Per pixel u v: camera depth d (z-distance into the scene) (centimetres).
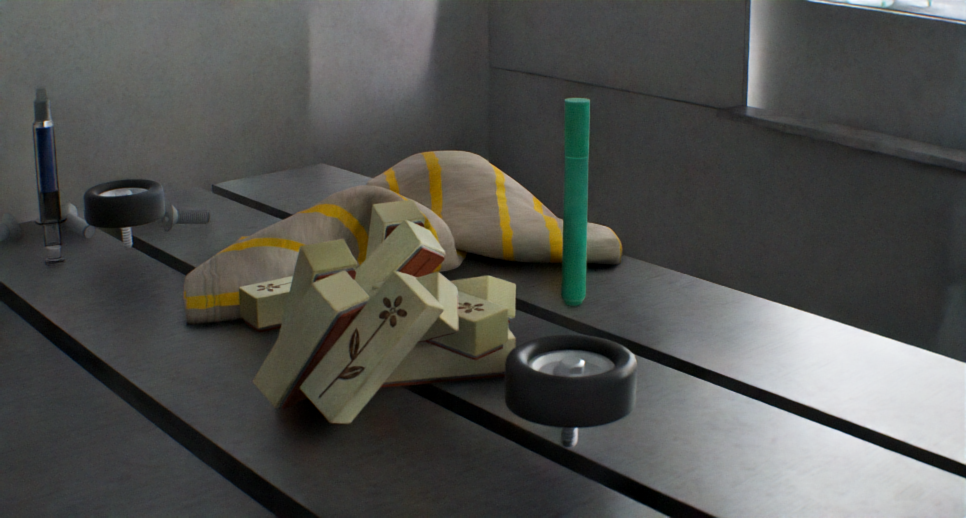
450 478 53.9
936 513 49.5
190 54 162.5
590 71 180.3
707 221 168.8
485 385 63.9
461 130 197.3
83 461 54.7
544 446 58.0
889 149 136.8
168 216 92.2
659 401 61.8
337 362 58.1
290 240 76.8
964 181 135.7
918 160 133.9
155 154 162.7
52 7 147.3
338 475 54.1
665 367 66.1
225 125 168.9
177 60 161.4
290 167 177.7
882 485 52.3
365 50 181.4
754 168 160.4
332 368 58.1
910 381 63.5
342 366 57.9
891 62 143.3
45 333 76.0
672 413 60.4
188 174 166.9
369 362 57.3
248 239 76.6
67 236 90.7
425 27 187.6
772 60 157.6
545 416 53.7
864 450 55.7
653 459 55.5
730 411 60.4
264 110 172.5
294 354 59.0
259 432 58.3
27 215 152.1
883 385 63.1
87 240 89.6
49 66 149.1
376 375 57.8
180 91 162.9
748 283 165.2
